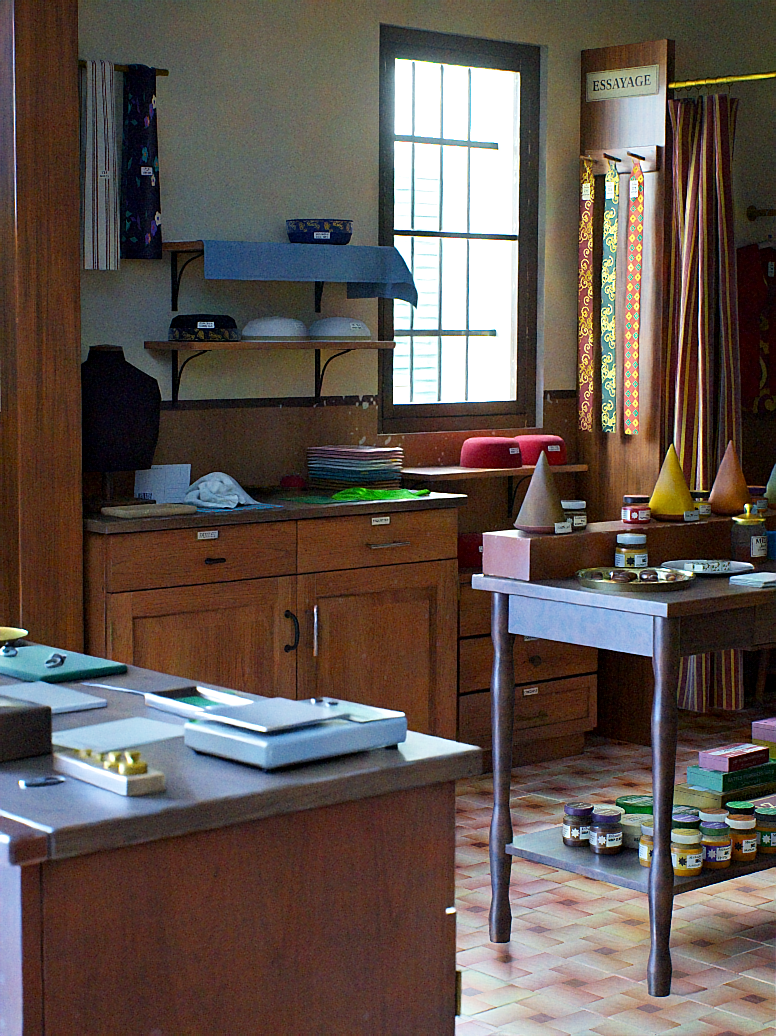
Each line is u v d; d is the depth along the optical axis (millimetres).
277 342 5346
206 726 2006
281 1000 1937
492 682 4271
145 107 5154
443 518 5473
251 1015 1913
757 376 6944
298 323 5427
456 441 6128
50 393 4681
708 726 6649
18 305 4606
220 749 1986
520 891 4715
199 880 1859
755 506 4663
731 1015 3877
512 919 4493
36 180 4611
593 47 6390
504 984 4052
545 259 6322
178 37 5332
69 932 1767
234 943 1893
